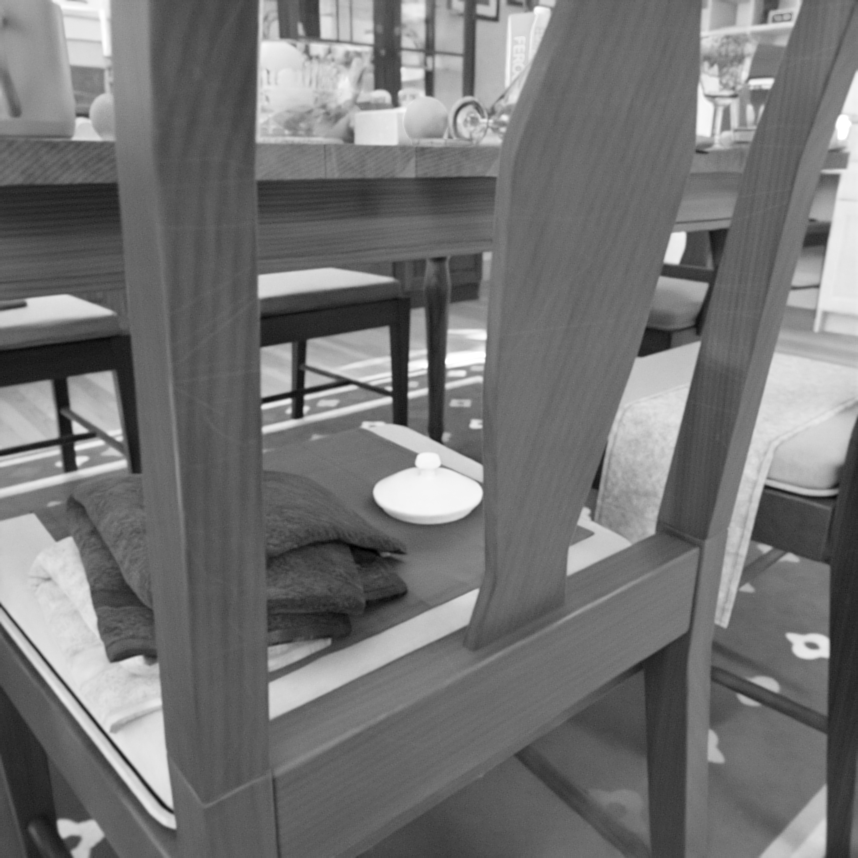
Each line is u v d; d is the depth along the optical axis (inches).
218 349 9.82
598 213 13.50
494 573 16.18
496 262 12.71
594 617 18.82
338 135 50.27
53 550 20.03
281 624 17.96
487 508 15.38
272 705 16.80
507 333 13.27
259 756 12.97
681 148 14.24
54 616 19.11
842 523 30.28
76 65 111.41
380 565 21.54
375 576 21.02
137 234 9.39
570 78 11.79
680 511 21.75
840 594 30.98
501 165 11.99
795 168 17.39
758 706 44.38
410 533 24.35
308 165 24.56
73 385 104.13
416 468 26.92
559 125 12.05
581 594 19.07
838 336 136.22
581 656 18.93
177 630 11.58
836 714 32.25
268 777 13.29
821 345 129.66
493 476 14.78
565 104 11.95
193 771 12.55
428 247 32.72
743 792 38.38
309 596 18.21
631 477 36.11
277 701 16.92
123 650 15.95
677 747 23.68
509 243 12.42
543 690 18.24
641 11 12.16
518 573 16.71
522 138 11.68
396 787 15.71
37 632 20.22
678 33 12.92
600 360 15.38
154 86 8.18
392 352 75.48
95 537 19.46
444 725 16.17
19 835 28.26
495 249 12.64
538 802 37.69
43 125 23.32
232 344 9.92
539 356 14.09
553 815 36.95
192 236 9.09
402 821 18.82
